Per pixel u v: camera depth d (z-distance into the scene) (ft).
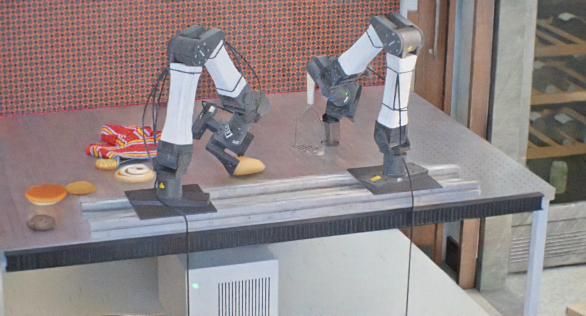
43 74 12.900
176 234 10.053
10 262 9.607
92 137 12.300
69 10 12.770
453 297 12.978
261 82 13.735
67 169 11.415
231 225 10.230
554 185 15.682
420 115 13.176
